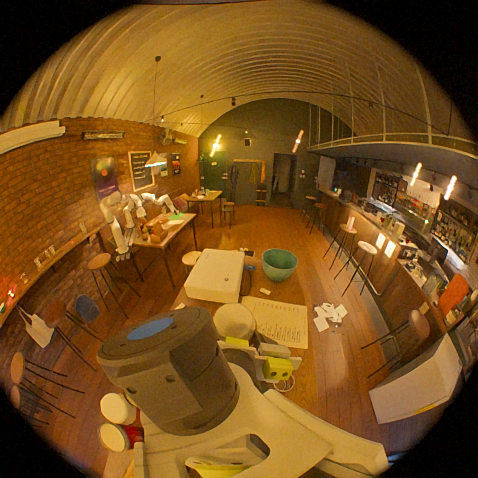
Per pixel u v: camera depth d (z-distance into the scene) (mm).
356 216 2327
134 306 1686
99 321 1378
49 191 743
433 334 399
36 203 603
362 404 557
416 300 808
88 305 1290
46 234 810
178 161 3566
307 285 2050
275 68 1556
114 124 1318
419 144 395
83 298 1241
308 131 3680
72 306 1166
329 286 1999
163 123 2389
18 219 397
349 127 3119
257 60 1306
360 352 1059
